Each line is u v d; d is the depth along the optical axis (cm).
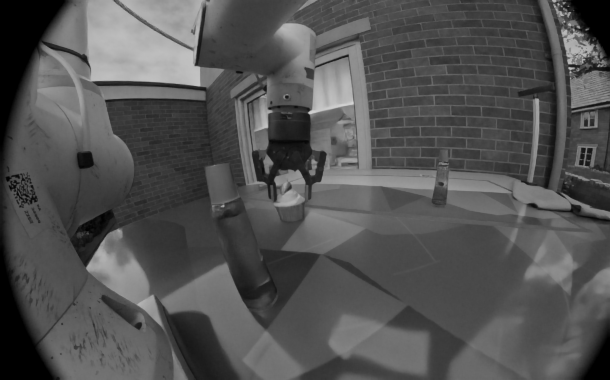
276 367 6.6
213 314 10.3
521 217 16.8
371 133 105.4
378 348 7.4
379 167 110.6
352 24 77.9
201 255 19.4
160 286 12.2
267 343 8.3
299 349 8.0
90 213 5.5
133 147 129.4
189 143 208.1
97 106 5.2
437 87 70.5
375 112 98.5
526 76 32.9
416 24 58.1
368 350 7.4
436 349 6.1
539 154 42.9
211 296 12.3
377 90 91.8
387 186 50.8
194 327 8.5
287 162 25.8
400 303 10.6
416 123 86.6
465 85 60.0
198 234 26.4
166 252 19.5
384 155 105.8
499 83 46.3
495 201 26.2
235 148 199.5
